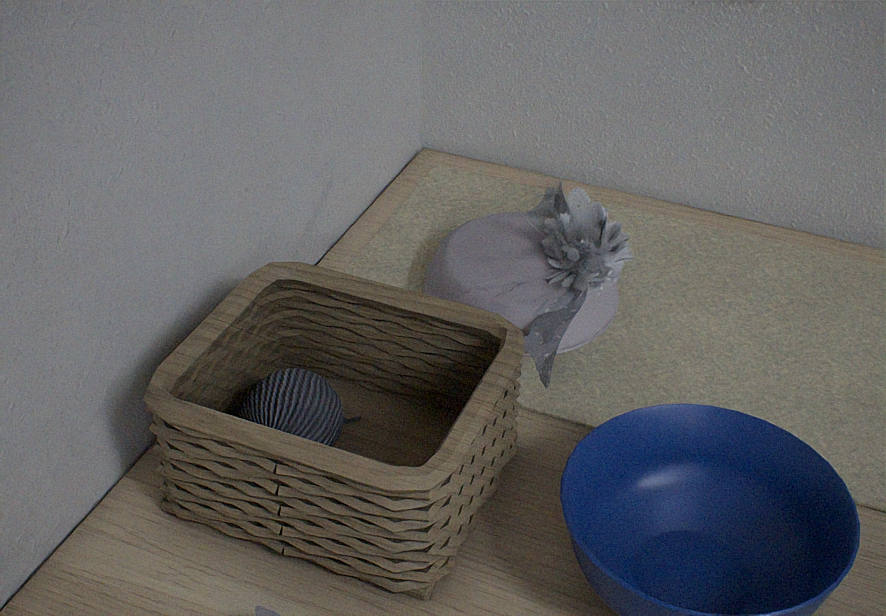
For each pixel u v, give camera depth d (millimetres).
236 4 783
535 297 890
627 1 997
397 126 1093
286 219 928
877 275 983
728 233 1031
